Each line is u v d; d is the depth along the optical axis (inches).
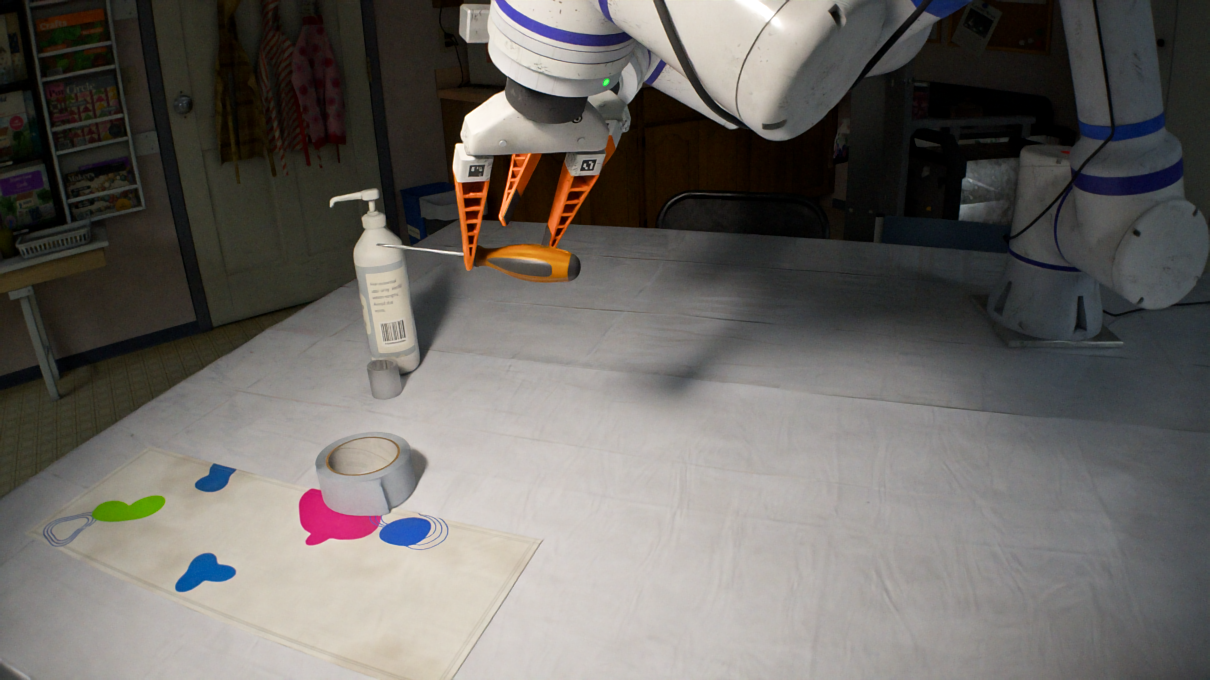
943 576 27.06
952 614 25.19
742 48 13.81
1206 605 23.46
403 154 143.23
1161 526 27.98
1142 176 33.39
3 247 99.07
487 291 57.70
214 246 126.89
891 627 24.96
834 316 50.49
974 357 43.82
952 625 24.71
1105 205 35.36
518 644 25.35
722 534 30.42
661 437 37.54
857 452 35.33
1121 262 34.94
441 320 52.77
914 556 28.27
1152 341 44.38
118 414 102.27
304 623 26.17
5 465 89.06
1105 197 35.15
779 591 27.14
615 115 28.93
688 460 35.55
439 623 26.23
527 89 19.99
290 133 127.47
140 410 41.87
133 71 110.04
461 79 144.49
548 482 34.39
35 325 101.83
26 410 103.81
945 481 32.64
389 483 32.31
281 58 121.62
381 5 131.43
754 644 24.83
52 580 27.79
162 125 115.33
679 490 33.38
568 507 32.60
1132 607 24.12
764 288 55.84
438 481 34.74
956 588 26.38
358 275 42.51
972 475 32.88
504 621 26.40
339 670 24.23
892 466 34.05
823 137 177.55
